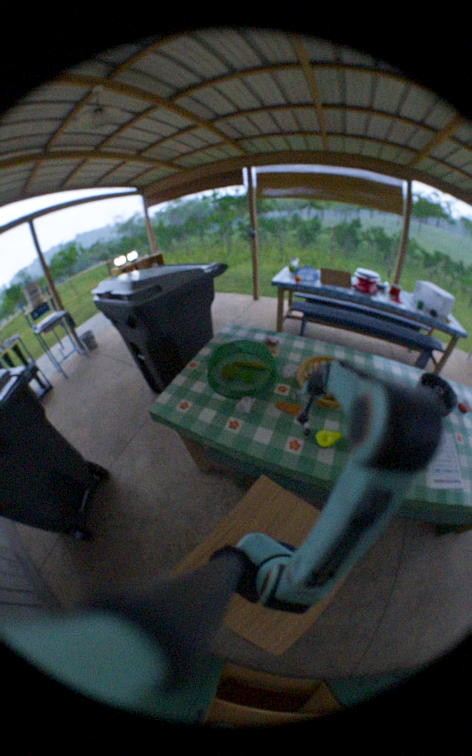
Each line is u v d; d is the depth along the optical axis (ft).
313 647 1.156
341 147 3.956
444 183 2.487
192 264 5.156
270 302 10.951
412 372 2.776
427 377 2.355
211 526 3.446
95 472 3.812
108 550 2.868
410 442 0.285
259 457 2.113
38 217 4.271
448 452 1.595
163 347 4.463
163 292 3.433
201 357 3.524
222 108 2.377
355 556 0.366
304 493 2.595
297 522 1.558
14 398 1.751
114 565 2.624
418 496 1.381
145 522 3.479
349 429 0.448
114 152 3.595
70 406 6.236
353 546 0.348
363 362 3.083
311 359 2.836
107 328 10.891
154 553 2.964
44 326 5.951
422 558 1.851
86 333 9.026
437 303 4.384
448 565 1.323
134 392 6.527
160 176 7.999
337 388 0.828
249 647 1.375
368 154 3.699
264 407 2.616
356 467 0.416
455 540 1.683
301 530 1.493
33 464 2.125
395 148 2.385
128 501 3.827
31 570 1.677
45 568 2.009
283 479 2.803
